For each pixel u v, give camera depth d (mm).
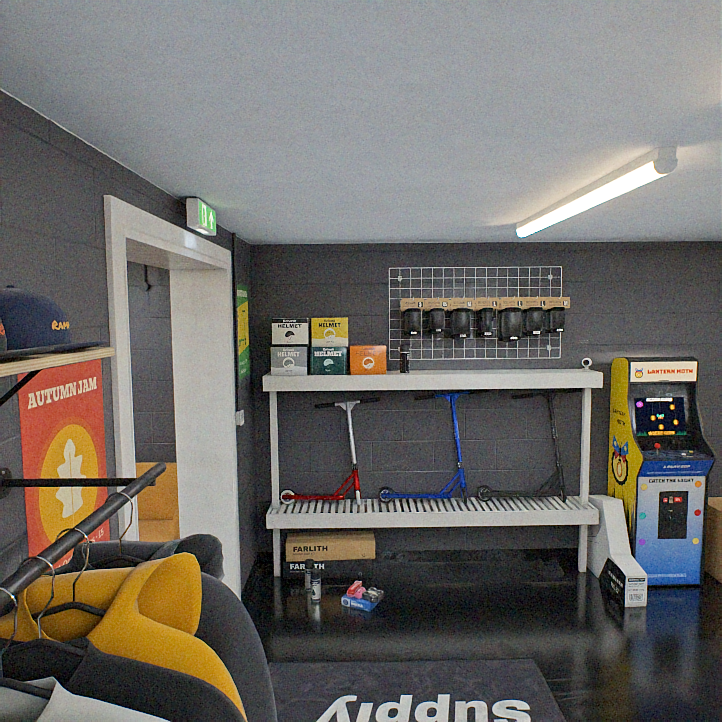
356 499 4110
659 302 4160
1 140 1217
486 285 4141
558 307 3919
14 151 1264
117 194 1818
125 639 841
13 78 1164
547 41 1031
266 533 4286
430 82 1217
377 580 4024
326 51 1066
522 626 3414
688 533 3833
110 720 673
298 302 4143
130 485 1076
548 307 3944
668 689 2822
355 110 1385
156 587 937
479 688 2844
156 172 1976
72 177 1527
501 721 2610
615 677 2923
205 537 1092
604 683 2878
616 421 4069
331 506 4090
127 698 754
